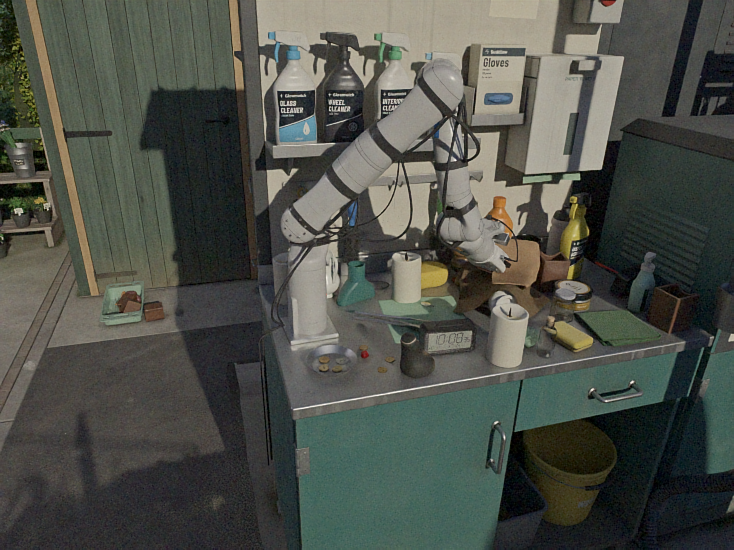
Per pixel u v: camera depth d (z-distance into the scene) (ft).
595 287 5.402
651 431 5.315
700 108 6.753
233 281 11.963
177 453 7.227
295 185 5.018
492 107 5.007
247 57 4.480
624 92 6.347
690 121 5.155
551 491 5.598
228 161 10.876
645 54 6.222
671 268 5.142
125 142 10.196
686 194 4.893
